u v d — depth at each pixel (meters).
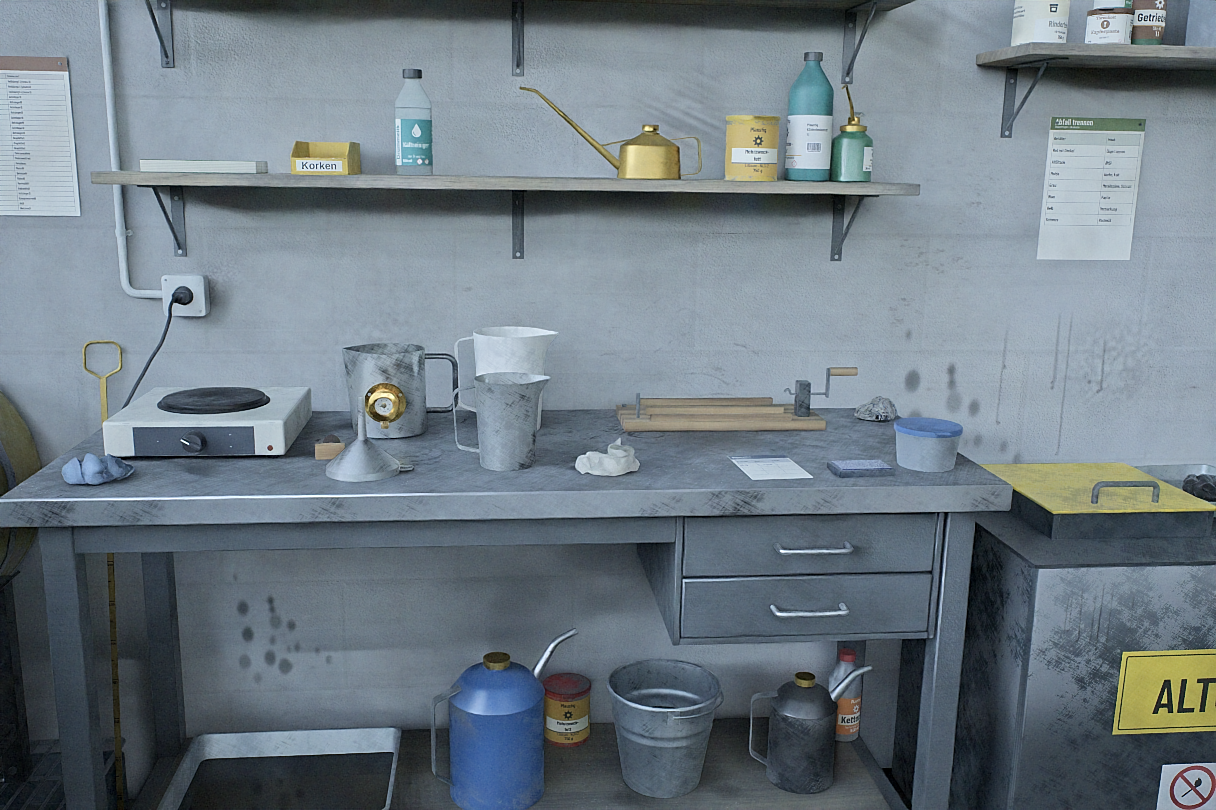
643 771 2.141
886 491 1.798
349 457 1.797
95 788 1.817
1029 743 1.969
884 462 1.901
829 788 2.196
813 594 1.871
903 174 2.308
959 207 2.335
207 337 2.237
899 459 1.923
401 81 2.167
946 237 2.347
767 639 1.885
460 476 1.818
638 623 2.469
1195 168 2.369
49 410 2.237
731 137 2.111
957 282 2.371
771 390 2.382
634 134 2.234
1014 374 2.430
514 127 2.208
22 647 2.339
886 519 1.854
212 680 2.397
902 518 1.857
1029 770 1.982
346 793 2.119
